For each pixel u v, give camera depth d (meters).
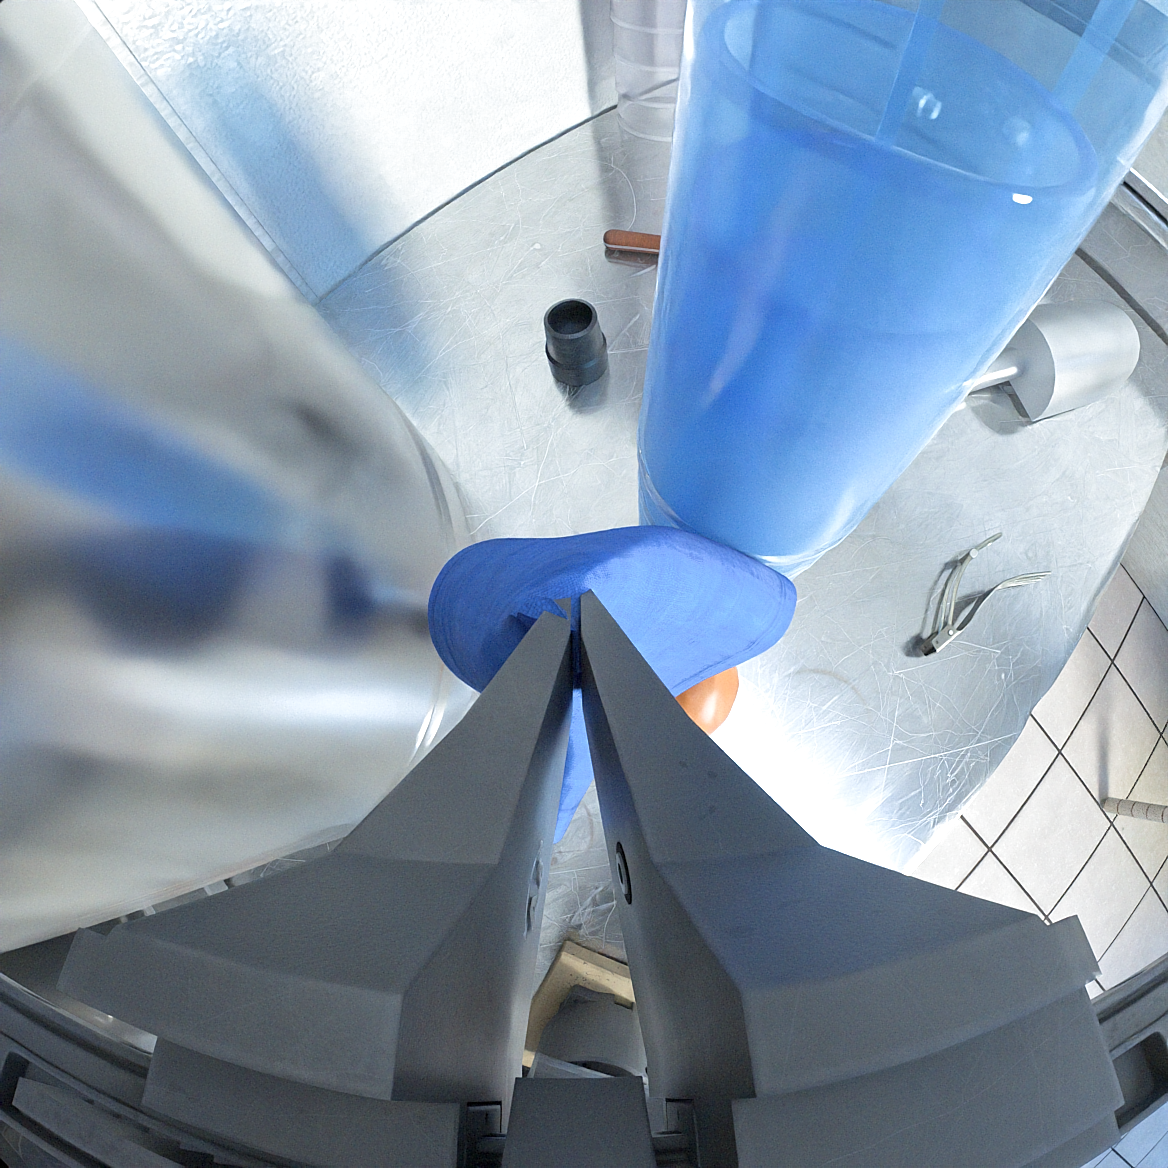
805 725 0.265
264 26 0.170
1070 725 0.990
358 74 0.236
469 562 0.173
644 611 0.118
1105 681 0.998
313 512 0.137
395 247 0.364
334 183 0.295
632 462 0.305
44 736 0.059
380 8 0.203
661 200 0.351
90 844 0.071
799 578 0.282
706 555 0.137
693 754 0.057
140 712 0.080
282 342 0.130
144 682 0.081
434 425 0.322
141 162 0.069
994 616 0.266
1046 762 0.981
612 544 0.113
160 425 0.080
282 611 0.124
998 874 0.938
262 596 0.115
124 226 0.065
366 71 0.238
